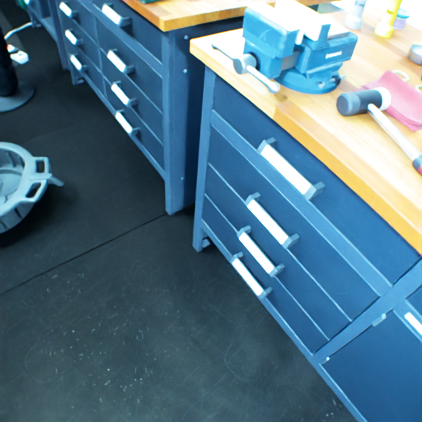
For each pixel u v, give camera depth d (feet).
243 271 3.332
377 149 1.824
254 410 3.429
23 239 4.409
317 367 3.119
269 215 2.582
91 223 4.660
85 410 3.278
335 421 3.398
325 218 2.193
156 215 4.833
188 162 4.240
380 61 2.494
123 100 4.099
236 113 2.512
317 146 1.836
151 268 4.337
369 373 2.456
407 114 2.032
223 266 4.441
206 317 4.015
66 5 4.787
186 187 4.594
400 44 2.761
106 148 5.551
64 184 5.030
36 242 4.402
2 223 4.238
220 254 4.544
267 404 3.474
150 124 4.035
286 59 1.923
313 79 2.064
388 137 1.902
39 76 6.688
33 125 5.755
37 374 3.432
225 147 2.851
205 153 3.178
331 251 2.275
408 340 1.973
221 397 3.487
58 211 4.730
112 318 3.903
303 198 2.289
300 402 3.504
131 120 4.552
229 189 3.104
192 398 3.458
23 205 4.311
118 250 4.448
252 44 1.835
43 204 4.779
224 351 3.790
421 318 1.819
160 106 3.579
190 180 4.535
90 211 4.778
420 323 1.836
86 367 3.541
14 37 7.695
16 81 5.990
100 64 4.667
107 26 3.860
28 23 8.220
